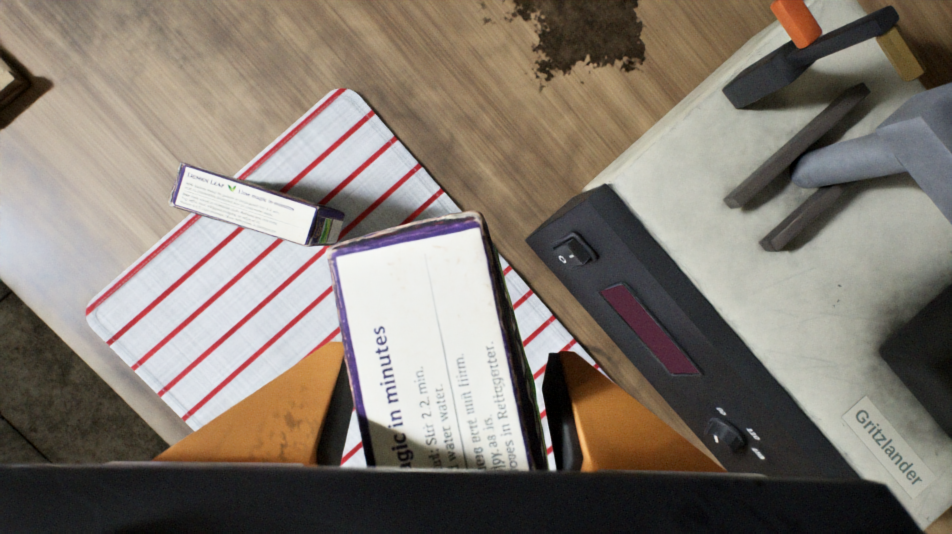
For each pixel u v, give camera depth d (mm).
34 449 1261
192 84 386
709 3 407
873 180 319
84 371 1259
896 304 323
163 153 387
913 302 324
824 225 318
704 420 389
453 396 82
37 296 386
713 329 321
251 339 395
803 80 313
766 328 319
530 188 405
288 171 390
